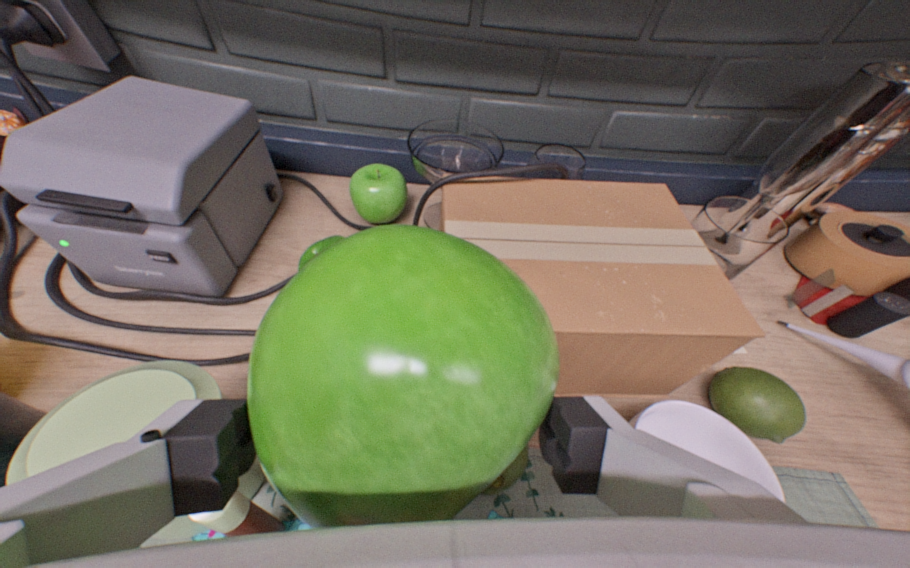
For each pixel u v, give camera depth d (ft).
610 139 1.890
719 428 1.056
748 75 1.685
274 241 1.577
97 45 1.544
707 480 0.221
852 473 1.223
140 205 1.086
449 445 0.205
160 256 1.170
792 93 1.751
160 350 1.235
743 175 1.927
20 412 0.823
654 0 1.470
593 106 1.773
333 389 0.209
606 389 1.242
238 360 1.183
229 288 1.408
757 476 0.996
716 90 1.723
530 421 0.236
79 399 0.756
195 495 0.248
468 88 1.699
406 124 1.831
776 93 1.747
